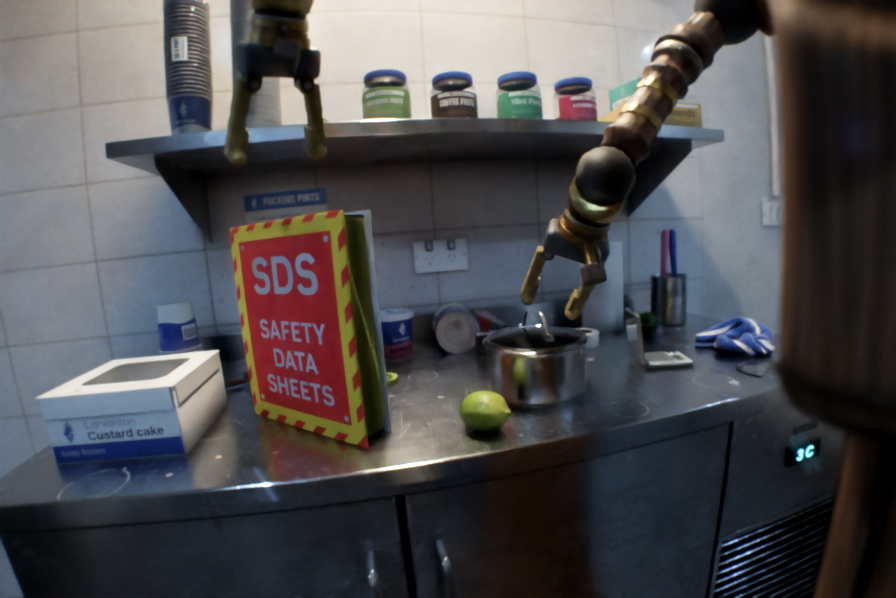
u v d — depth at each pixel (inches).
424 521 20.85
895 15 4.52
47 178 35.17
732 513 25.91
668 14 46.57
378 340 22.38
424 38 41.25
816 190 5.66
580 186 19.88
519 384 24.65
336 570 20.23
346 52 39.87
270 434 23.38
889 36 4.48
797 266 6.14
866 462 6.72
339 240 19.88
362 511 20.08
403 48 40.97
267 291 23.48
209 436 23.19
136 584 18.09
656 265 50.46
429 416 25.04
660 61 18.95
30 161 34.56
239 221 39.98
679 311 42.39
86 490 17.12
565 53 44.56
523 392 24.62
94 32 34.25
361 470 19.18
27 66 33.21
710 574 26.69
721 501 25.77
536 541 22.50
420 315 43.85
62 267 36.60
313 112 19.14
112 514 16.73
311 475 18.83
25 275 35.81
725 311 53.87
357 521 20.10
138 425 20.13
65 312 37.18
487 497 21.41
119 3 34.36
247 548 19.09
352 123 29.55
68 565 17.23
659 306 43.21
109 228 37.22
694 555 25.57
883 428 5.26
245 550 19.08
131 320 38.81
